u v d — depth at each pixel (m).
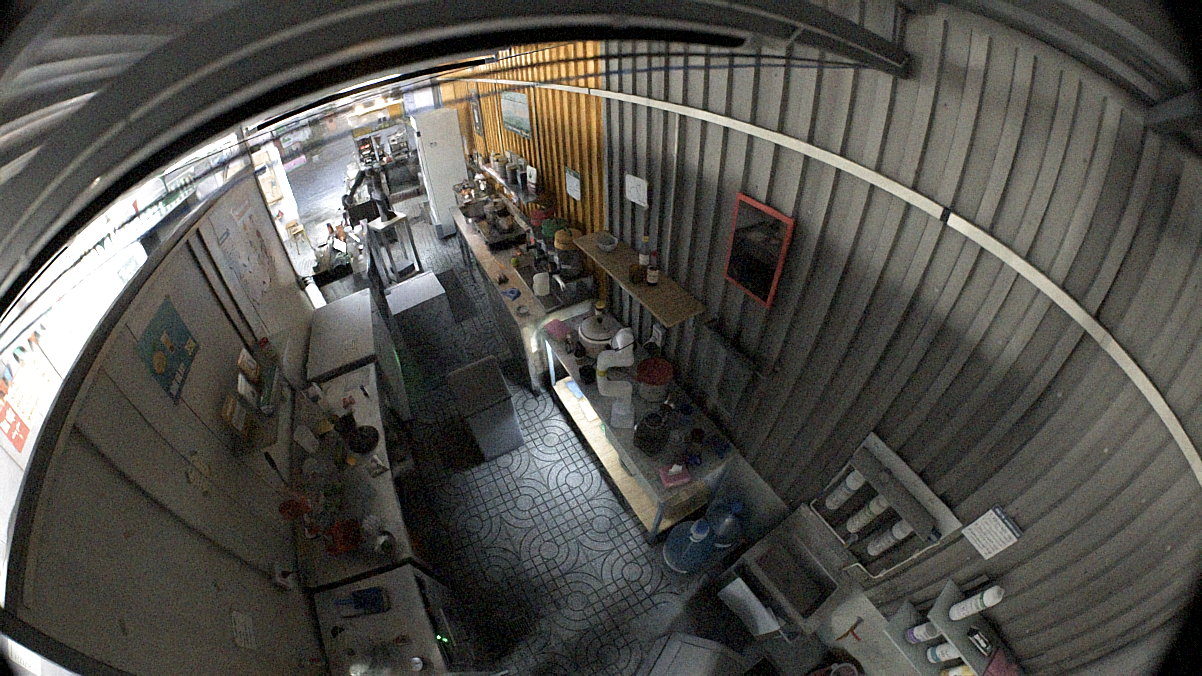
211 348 1.280
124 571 0.340
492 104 3.649
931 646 0.768
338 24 0.213
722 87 1.195
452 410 3.171
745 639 1.695
